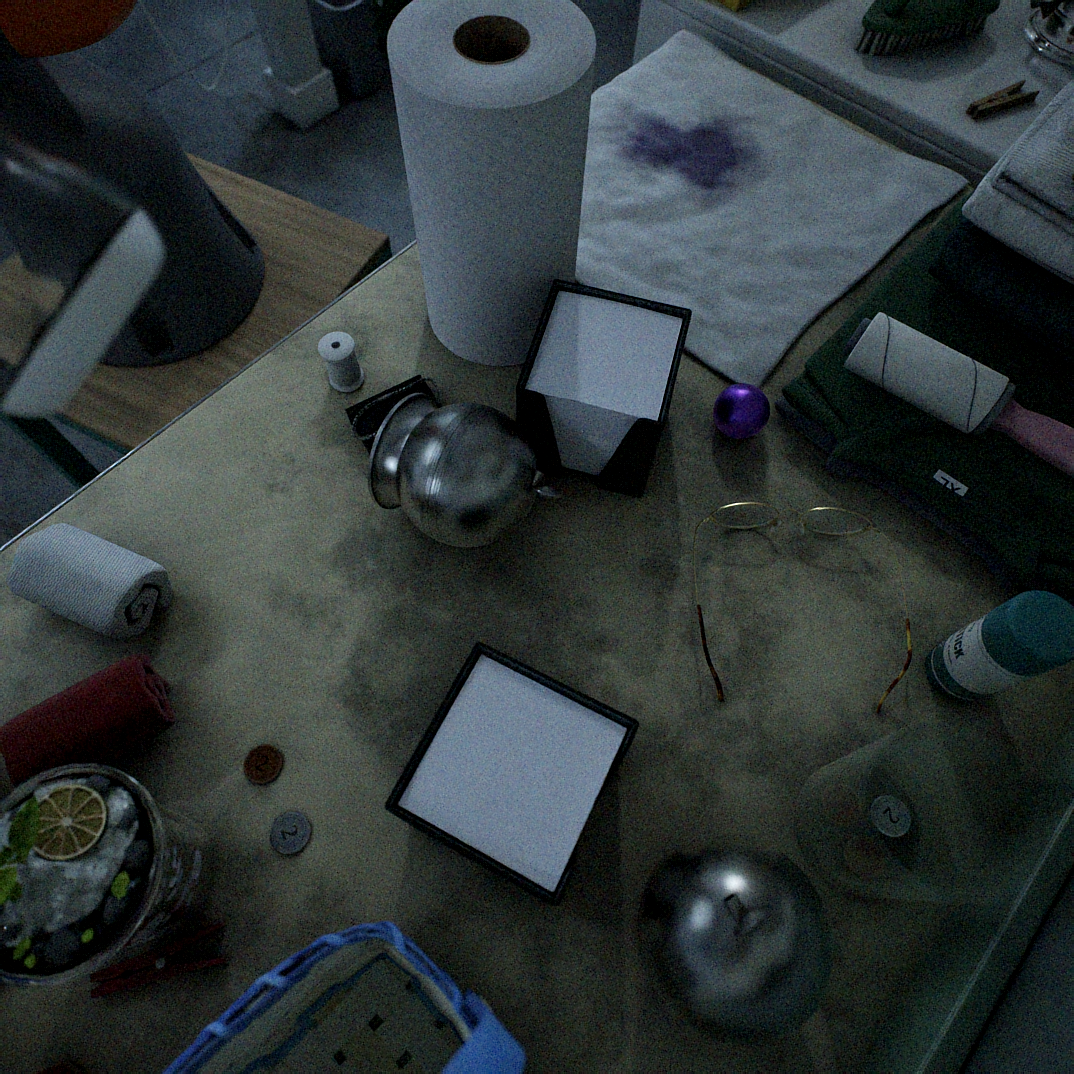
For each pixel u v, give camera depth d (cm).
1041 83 77.3
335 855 47.2
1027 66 78.4
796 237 69.2
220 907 45.9
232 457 59.3
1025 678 45.3
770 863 39.1
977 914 43.4
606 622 53.8
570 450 55.7
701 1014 37.0
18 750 44.5
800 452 59.9
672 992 37.9
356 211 194.8
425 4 46.5
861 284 67.5
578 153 48.7
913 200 71.2
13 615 53.6
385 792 48.8
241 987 44.1
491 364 63.1
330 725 50.6
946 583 55.3
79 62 67.9
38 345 19.0
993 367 60.0
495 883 46.6
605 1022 43.6
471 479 48.1
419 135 46.0
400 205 195.9
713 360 63.3
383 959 43.5
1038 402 58.7
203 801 48.4
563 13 46.2
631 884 46.6
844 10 82.2
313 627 53.4
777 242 69.2
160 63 219.4
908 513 57.7
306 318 85.0
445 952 45.0
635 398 50.3
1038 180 52.7
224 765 49.4
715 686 51.9
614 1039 43.2
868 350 54.8
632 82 78.4
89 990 44.0
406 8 46.3
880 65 78.2
